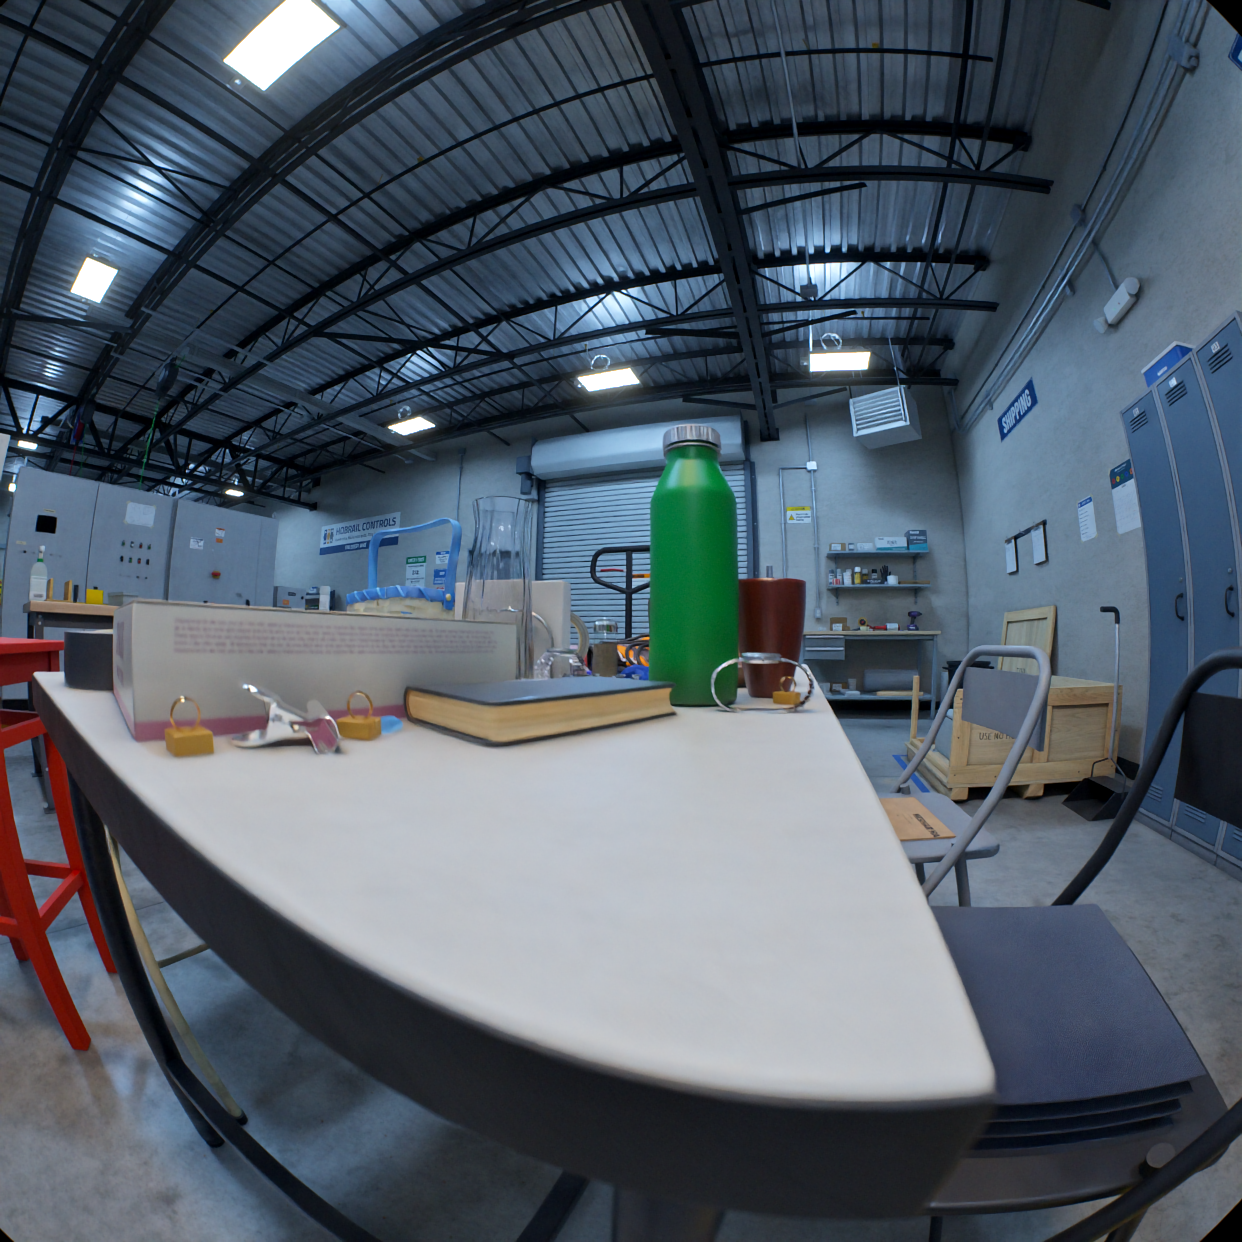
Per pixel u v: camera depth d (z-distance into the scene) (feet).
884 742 11.248
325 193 8.342
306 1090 1.592
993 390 10.944
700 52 5.277
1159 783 3.597
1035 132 4.416
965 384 13.494
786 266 11.938
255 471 24.533
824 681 17.663
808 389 18.201
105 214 5.720
